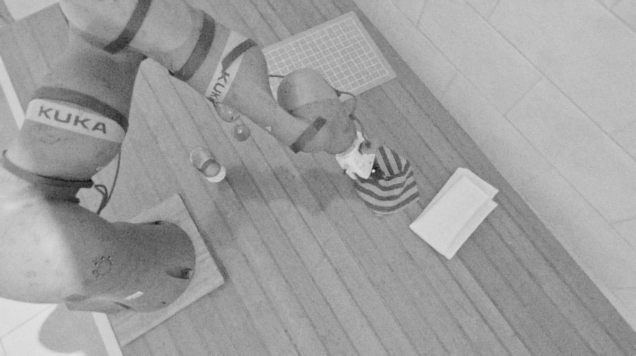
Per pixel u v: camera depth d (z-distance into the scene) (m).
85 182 0.595
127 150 1.031
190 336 0.869
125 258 0.611
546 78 0.834
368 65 1.102
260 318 0.879
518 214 0.948
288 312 0.882
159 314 0.874
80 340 1.617
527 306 0.875
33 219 0.510
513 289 0.888
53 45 1.154
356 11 1.172
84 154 0.535
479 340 0.853
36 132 0.505
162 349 0.862
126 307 0.864
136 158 1.022
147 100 1.082
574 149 0.882
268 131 0.684
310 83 0.679
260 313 0.883
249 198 0.977
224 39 0.597
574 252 1.107
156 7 0.516
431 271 0.906
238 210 0.967
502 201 0.960
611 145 0.790
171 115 1.064
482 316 0.870
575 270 0.900
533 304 0.876
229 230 0.950
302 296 0.893
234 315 0.883
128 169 1.012
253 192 0.983
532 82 0.875
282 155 1.016
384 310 0.879
